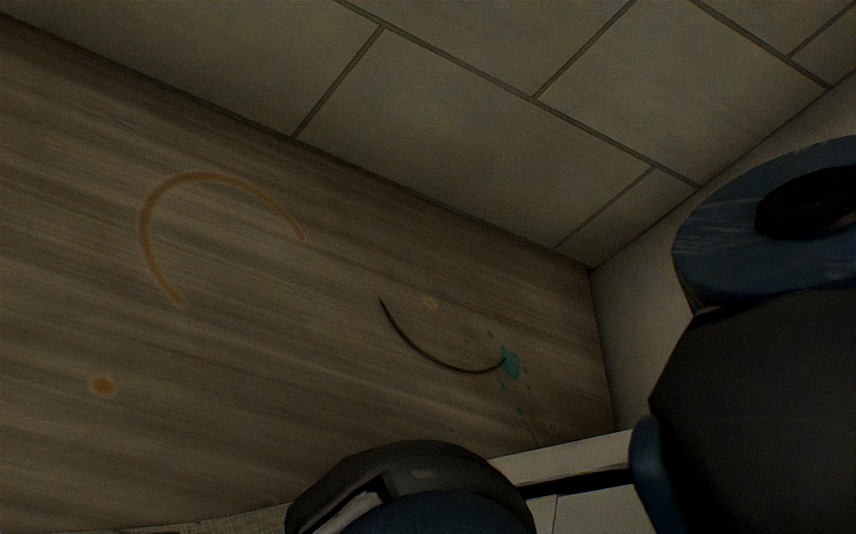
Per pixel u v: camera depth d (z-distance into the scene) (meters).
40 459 0.303
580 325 0.503
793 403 0.056
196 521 0.320
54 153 0.368
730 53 0.420
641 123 0.450
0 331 0.318
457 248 0.478
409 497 0.088
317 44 0.405
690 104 0.442
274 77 0.418
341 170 0.459
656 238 0.504
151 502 0.316
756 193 0.074
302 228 0.423
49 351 0.324
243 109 0.431
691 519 0.063
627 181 0.480
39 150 0.365
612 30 0.407
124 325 0.346
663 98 0.438
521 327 0.474
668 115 0.447
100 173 0.375
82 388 0.324
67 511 0.299
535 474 0.313
